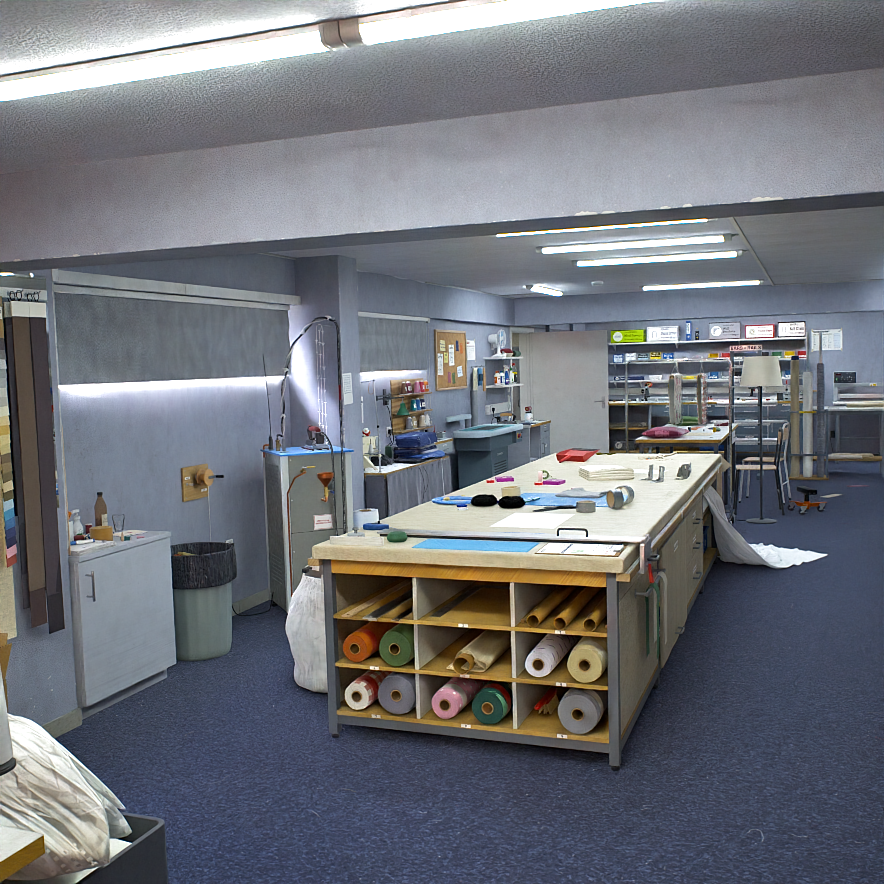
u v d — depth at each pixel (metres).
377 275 8.283
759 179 2.827
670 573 4.974
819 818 3.359
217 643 5.434
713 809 3.451
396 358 8.728
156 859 2.110
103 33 2.245
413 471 7.680
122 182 3.582
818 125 2.761
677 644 5.449
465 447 9.869
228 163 3.424
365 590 4.532
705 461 6.991
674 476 6.174
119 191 3.590
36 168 3.690
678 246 6.934
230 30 2.252
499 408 11.562
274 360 6.761
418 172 3.184
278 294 6.678
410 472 7.619
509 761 3.920
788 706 4.438
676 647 5.393
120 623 4.685
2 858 1.648
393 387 8.768
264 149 3.370
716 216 3.114
